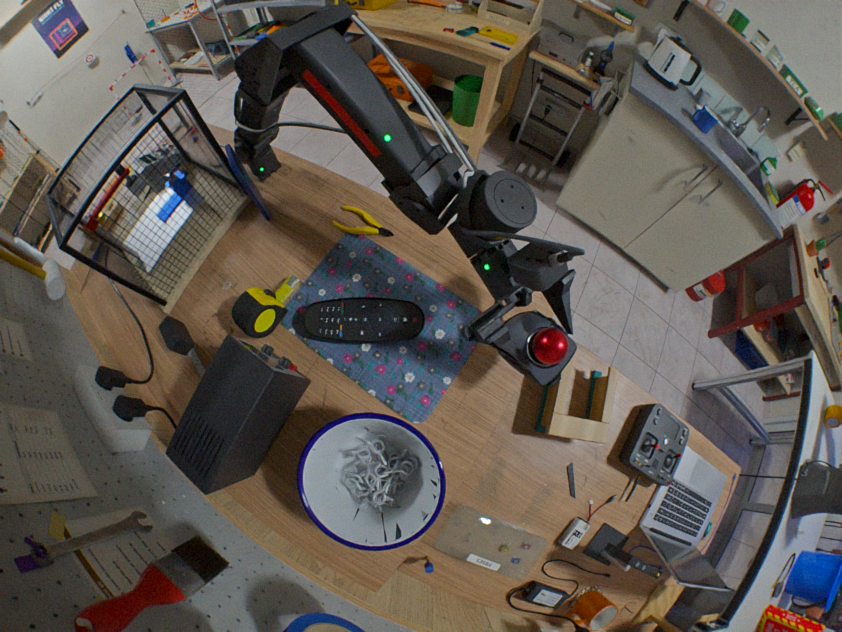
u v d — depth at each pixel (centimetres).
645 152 88.0
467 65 146.2
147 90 29.7
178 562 18.3
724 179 67.6
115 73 140.7
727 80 54.4
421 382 46.8
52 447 16.0
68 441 19.4
